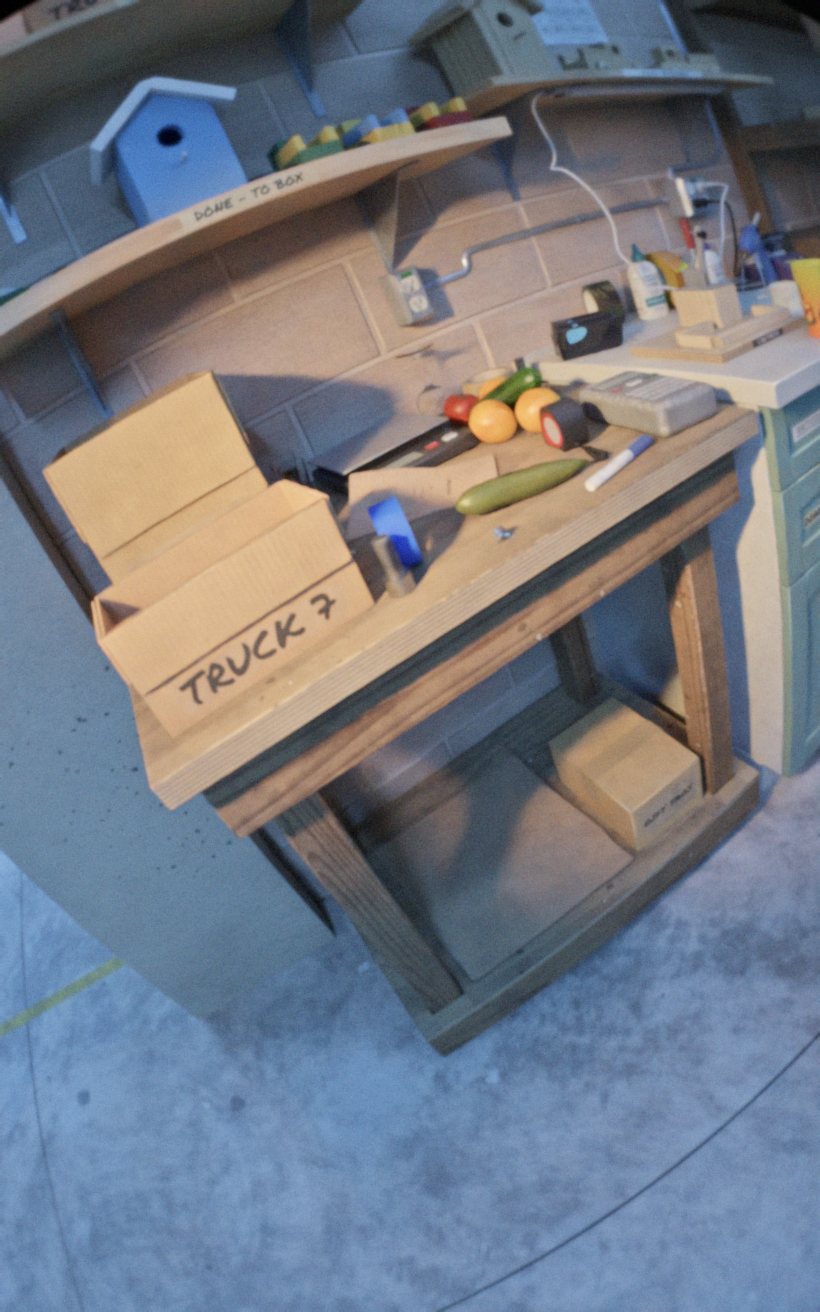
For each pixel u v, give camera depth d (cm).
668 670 142.0
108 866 113.3
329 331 107.0
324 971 139.5
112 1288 81.8
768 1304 52.3
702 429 76.8
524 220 112.8
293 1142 106.7
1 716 94.4
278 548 62.7
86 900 113.6
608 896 111.9
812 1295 49.9
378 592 72.6
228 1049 129.4
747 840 124.7
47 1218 97.9
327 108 87.4
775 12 99.9
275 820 76.0
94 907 114.9
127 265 67.1
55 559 94.4
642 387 81.7
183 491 77.1
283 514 76.1
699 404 76.3
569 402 82.1
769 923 108.3
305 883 152.2
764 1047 90.1
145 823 113.7
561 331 106.6
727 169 126.0
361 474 94.7
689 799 117.0
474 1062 110.5
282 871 137.4
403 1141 101.3
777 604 98.8
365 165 71.7
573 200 114.5
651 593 131.7
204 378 72.4
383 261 104.9
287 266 98.7
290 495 72.8
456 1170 93.5
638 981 111.4
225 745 61.7
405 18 82.3
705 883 121.6
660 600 130.1
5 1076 136.6
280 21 71.6
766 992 98.0
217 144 66.2
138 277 81.9
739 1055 91.2
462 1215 85.8
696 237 88.0
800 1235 59.9
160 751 64.1
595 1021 108.4
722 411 79.4
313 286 102.2
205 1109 117.7
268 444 110.7
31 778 100.4
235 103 80.6
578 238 118.8
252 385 105.2
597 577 78.5
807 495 88.8
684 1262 65.2
